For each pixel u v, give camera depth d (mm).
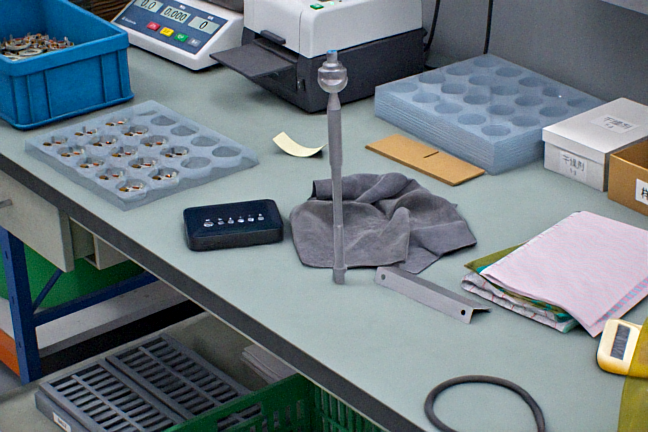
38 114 2324
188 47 2520
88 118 2361
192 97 2423
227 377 2780
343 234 1832
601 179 2054
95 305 3213
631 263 1818
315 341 1740
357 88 2363
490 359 1691
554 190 2070
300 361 1733
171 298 3233
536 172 2123
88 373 2816
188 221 1980
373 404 1636
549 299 1743
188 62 2510
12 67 2268
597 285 1774
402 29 2373
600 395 1619
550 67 2445
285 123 2314
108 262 2288
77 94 2353
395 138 2232
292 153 2206
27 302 2956
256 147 2237
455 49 2620
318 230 1952
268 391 2515
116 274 3230
